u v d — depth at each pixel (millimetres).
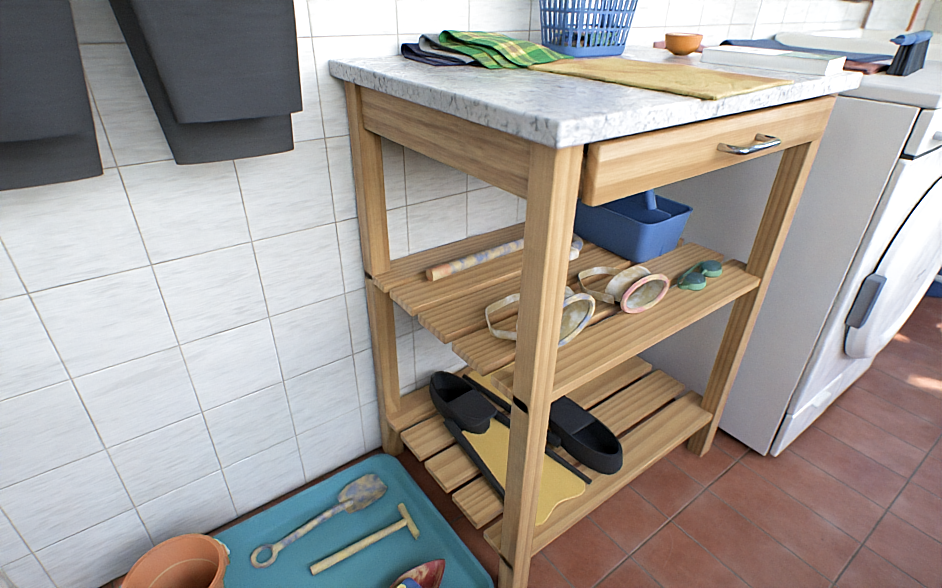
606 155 534
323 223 933
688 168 642
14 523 829
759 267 1012
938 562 1054
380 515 1113
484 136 606
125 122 695
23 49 441
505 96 572
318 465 1182
